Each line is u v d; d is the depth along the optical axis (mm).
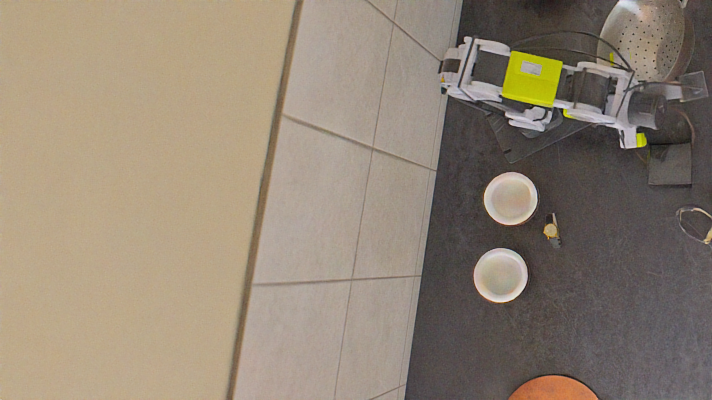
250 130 920
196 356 848
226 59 858
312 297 1096
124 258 721
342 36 1116
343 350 1217
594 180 1585
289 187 1005
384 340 1389
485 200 1527
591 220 1571
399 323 1459
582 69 1245
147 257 754
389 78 1305
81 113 651
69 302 654
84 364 677
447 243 1571
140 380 756
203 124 827
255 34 911
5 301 586
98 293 689
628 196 1577
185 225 811
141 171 735
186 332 827
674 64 1432
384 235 1347
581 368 1521
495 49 1229
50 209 626
